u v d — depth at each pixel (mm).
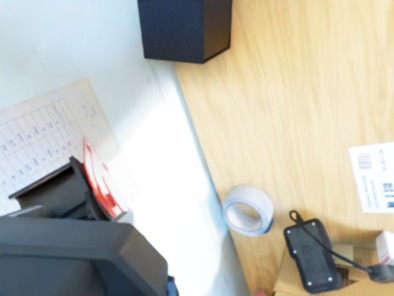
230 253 745
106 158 407
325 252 483
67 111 357
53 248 80
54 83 344
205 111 548
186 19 357
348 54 382
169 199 531
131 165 450
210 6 362
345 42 376
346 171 470
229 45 454
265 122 497
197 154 625
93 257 78
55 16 350
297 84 436
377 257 502
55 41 348
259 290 770
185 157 584
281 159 520
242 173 584
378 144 422
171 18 366
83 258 78
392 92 380
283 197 563
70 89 362
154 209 492
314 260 484
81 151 372
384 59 366
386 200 461
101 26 411
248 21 423
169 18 368
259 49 437
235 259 771
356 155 446
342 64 391
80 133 372
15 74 306
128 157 445
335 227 539
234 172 593
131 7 467
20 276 69
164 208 516
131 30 465
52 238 85
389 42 354
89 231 92
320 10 372
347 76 396
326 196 514
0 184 288
